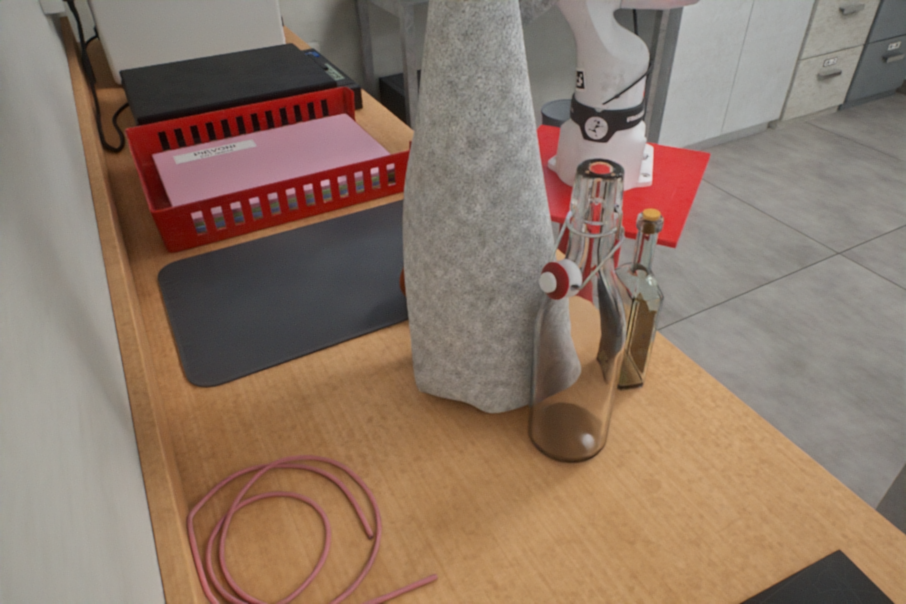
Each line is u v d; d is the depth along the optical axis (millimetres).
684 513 508
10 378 253
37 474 245
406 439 571
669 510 511
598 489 527
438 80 452
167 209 775
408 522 506
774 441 563
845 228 2516
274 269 778
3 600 180
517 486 531
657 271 2306
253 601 452
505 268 509
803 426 1730
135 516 399
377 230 846
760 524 499
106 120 1165
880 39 3246
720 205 2672
